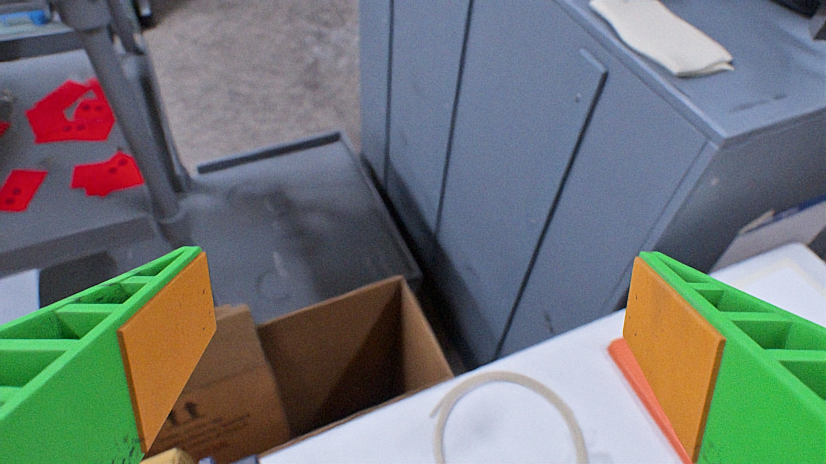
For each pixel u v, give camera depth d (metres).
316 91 1.892
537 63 0.693
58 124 0.896
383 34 1.143
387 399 1.200
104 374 0.084
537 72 0.698
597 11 0.591
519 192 0.824
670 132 0.529
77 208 0.793
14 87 0.953
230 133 1.732
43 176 0.825
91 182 0.819
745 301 0.096
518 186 0.821
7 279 1.137
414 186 1.253
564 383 0.475
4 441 0.064
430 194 1.153
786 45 0.573
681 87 0.516
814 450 0.067
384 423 0.444
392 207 1.460
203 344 0.119
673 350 0.100
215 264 1.188
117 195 0.812
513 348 1.003
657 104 0.534
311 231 1.260
